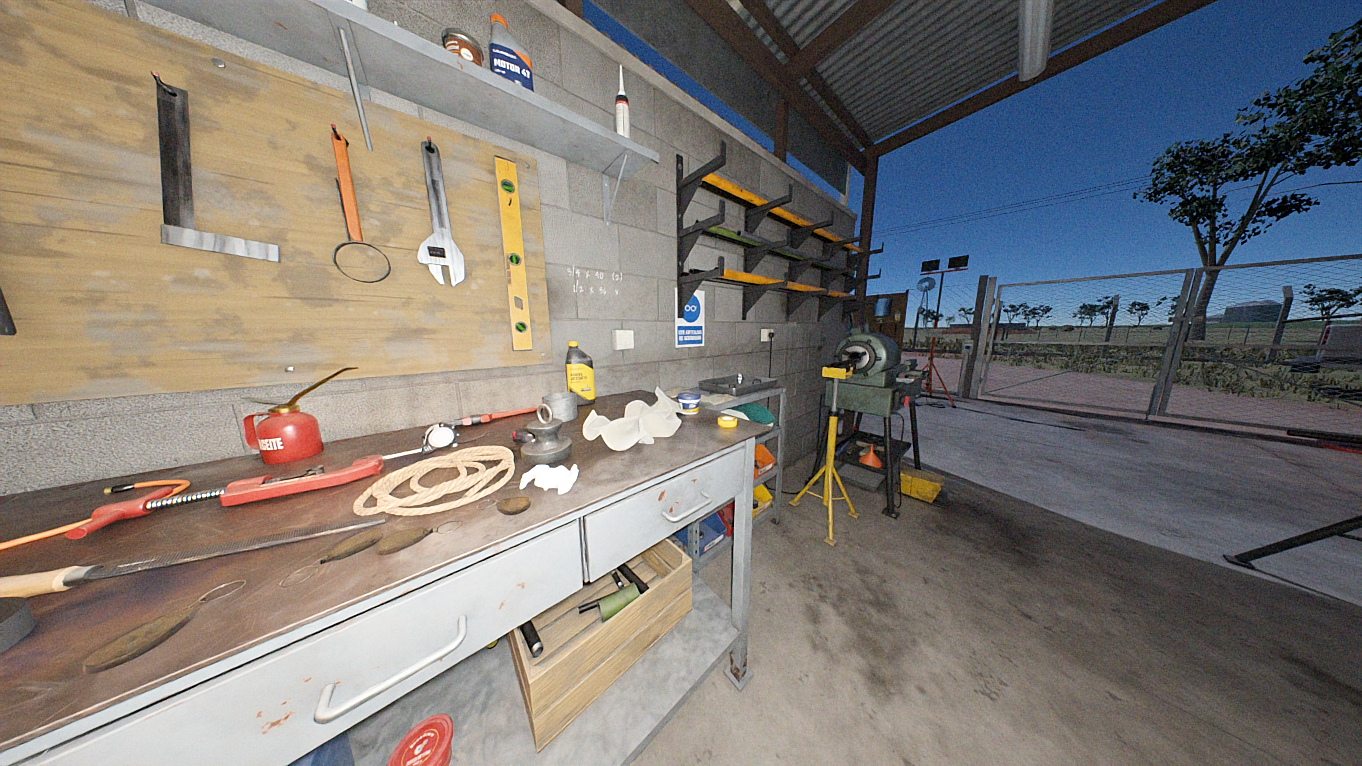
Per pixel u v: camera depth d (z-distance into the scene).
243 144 0.596
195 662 0.240
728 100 1.673
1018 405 4.164
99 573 0.313
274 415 0.607
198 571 0.332
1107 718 0.832
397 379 0.801
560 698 0.666
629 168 1.074
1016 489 2.011
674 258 1.380
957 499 1.900
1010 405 4.168
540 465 0.533
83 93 0.492
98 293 0.520
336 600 0.294
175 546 0.371
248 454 0.658
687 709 0.861
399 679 0.321
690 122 1.348
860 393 1.790
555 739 0.662
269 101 0.610
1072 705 0.862
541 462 0.553
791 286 1.812
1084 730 0.808
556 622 0.928
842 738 0.797
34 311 0.487
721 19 1.331
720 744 0.787
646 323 1.318
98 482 0.535
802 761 0.755
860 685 0.915
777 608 1.170
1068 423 3.370
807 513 1.770
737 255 1.680
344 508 0.449
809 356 2.423
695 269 1.340
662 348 1.395
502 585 0.418
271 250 0.625
